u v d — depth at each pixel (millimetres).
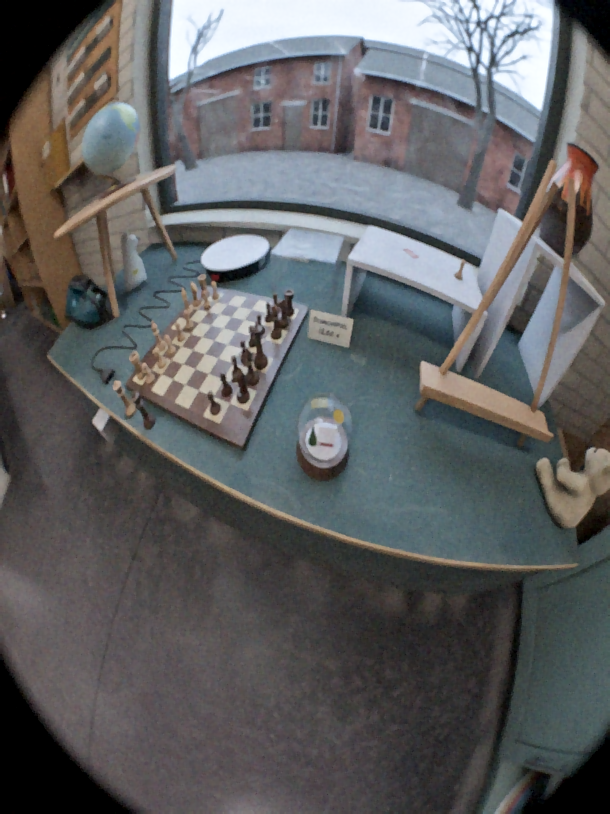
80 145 436
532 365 528
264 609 611
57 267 814
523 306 625
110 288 459
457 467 379
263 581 661
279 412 409
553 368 431
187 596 582
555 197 248
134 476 765
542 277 533
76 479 673
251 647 535
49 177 407
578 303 337
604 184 229
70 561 475
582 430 799
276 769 290
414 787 232
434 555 298
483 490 356
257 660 514
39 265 641
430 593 667
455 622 601
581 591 312
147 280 638
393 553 308
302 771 296
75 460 717
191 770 204
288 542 557
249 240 697
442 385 368
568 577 387
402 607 643
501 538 308
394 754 335
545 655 324
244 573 666
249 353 382
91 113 328
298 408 417
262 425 392
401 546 305
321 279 658
